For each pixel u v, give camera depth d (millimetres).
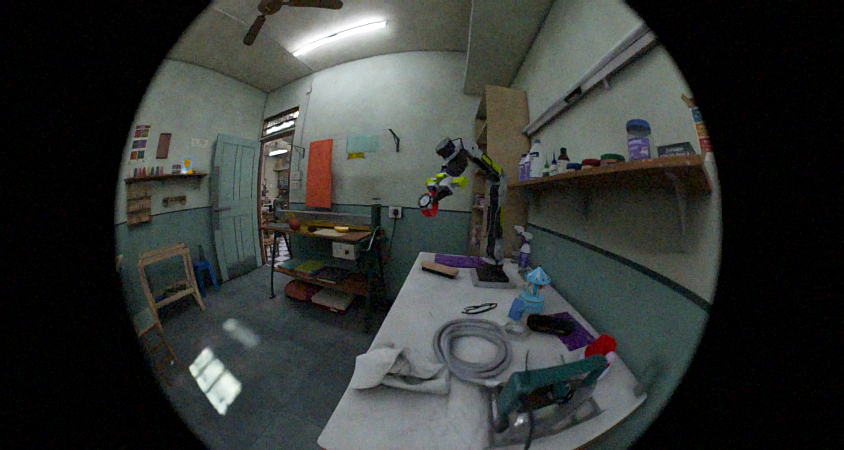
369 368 261
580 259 551
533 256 1000
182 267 926
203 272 1289
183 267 944
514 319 508
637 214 268
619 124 285
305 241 2156
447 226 1855
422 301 635
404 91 1702
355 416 198
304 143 1966
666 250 148
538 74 750
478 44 850
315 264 1796
